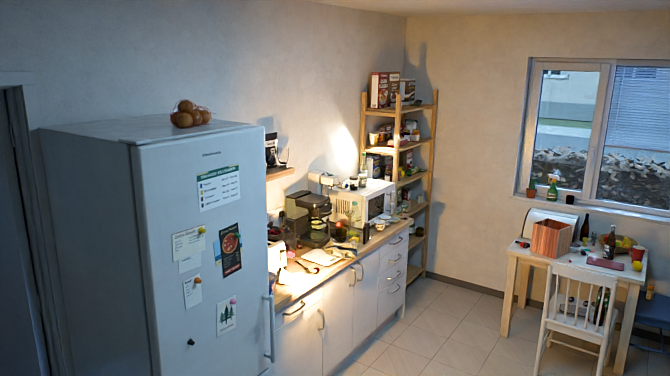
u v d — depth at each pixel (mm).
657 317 3240
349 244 3090
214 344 1956
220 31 2589
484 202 4311
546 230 3470
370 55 3929
